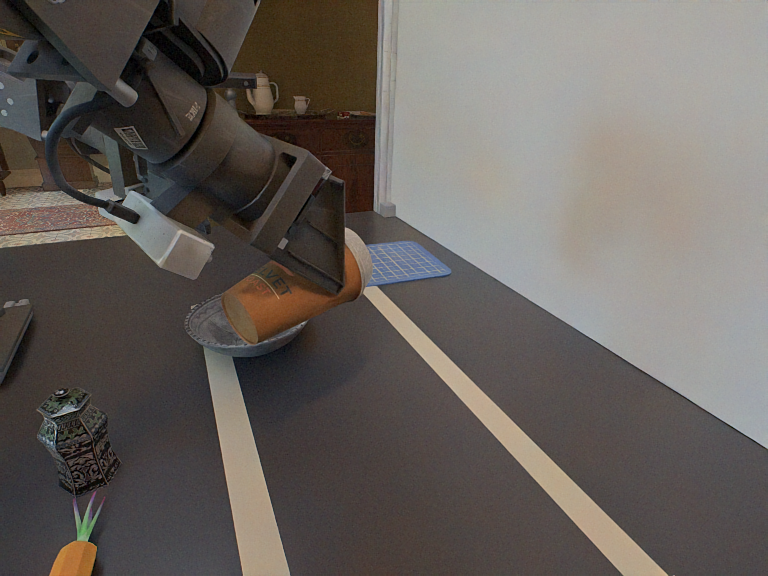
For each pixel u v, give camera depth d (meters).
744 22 0.484
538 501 0.454
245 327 0.351
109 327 0.719
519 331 0.756
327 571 0.383
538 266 0.827
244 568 0.382
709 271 0.558
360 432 0.531
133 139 0.241
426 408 0.573
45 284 0.846
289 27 2.457
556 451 0.515
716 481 0.485
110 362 0.635
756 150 0.493
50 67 0.204
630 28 0.599
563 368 0.664
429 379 0.628
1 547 0.391
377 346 0.698
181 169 0.261
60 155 3.966
